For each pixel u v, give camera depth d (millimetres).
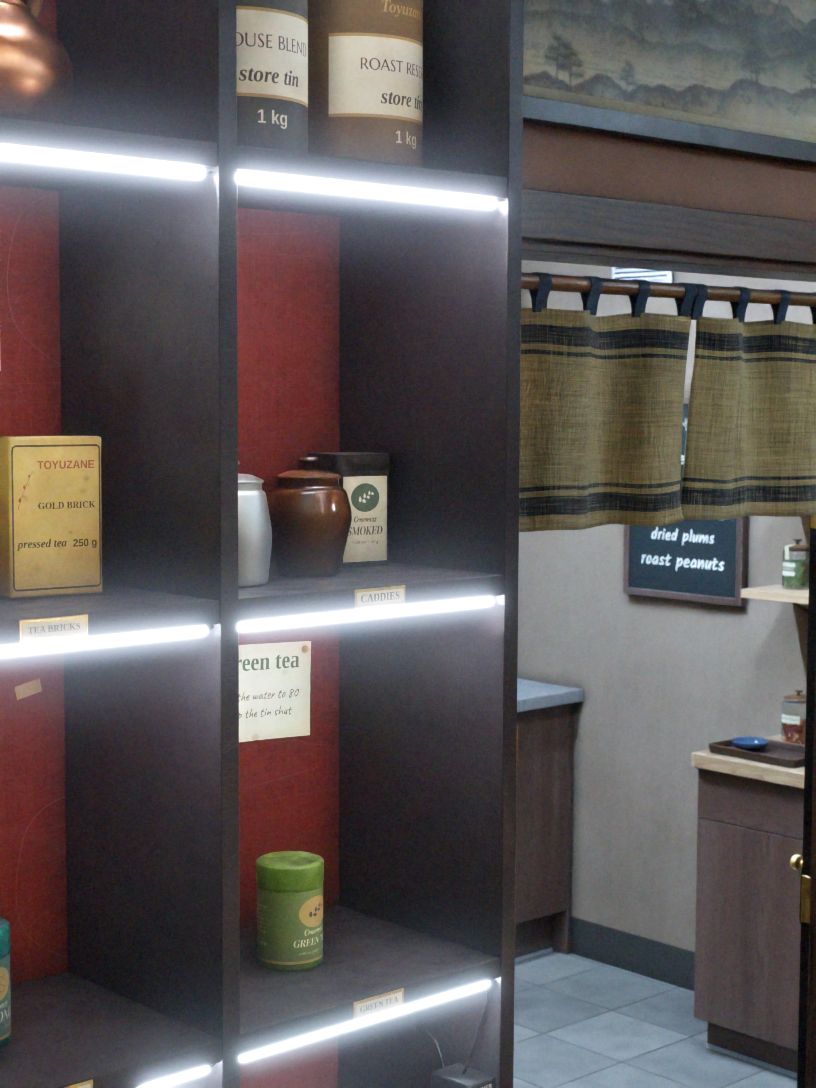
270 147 1735
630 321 2532
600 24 2377
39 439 1672
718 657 5466
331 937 2027
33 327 1828
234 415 1666
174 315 1699
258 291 2016
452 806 2001
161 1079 1662
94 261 1794
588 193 2397
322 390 2088
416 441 2012
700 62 2520
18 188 1806
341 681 2130
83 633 1572
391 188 1784
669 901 5661
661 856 5675
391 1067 2101
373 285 2051
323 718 2122
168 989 1767
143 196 1726
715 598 5422
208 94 1641
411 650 2037
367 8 1837
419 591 1840
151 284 1724
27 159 1517
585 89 2366
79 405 1829
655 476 2552
